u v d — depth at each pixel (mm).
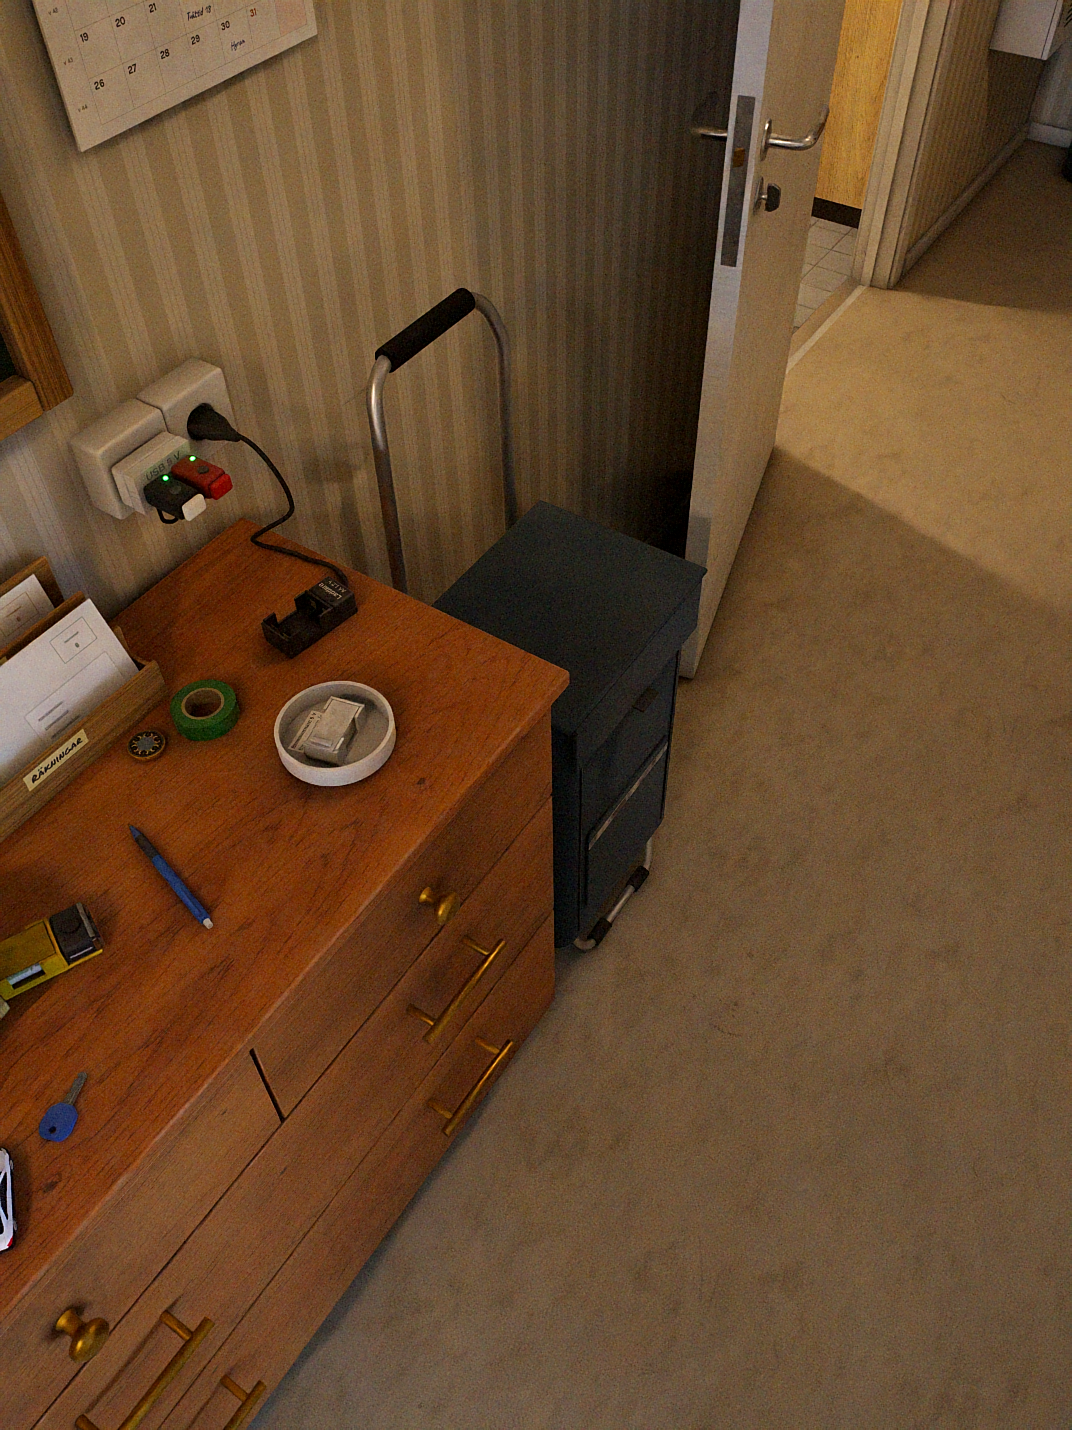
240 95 1124
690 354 2278
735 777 2136
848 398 2887
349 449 1497
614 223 1822
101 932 997
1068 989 1852
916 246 3256
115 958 981
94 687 1114
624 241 1873
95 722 1096
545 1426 1478
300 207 1250
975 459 2722
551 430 1930
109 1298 946
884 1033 1810
